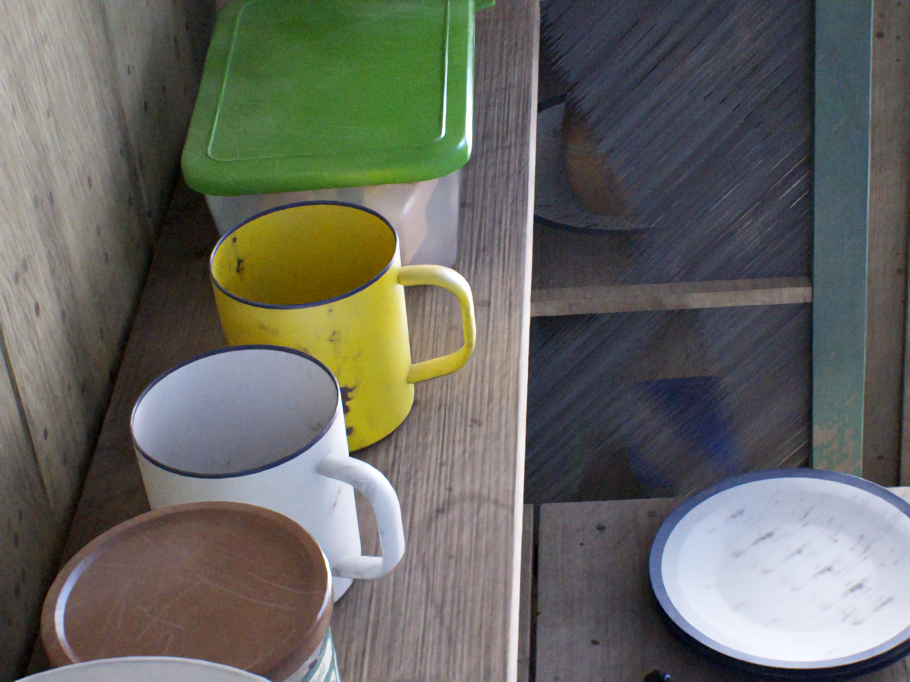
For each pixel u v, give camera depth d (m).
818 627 1.451
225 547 0.726
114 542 0.733
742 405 1.716
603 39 1.521
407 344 0.945
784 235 1.615
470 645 0.829
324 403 0.859
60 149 0.952
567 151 1.580
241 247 0.951
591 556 1.574
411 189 1.062
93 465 0.953
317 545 0.719
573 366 1.701
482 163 1.146
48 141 0.934
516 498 0.904
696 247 1.626
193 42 1.251
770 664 1.407
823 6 1.472
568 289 1.654
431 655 0.827
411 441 0.944
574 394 1.718
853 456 1.716
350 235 0.960
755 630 1.451
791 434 1.732
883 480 2.718
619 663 1.476
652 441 1.744
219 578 0.713
